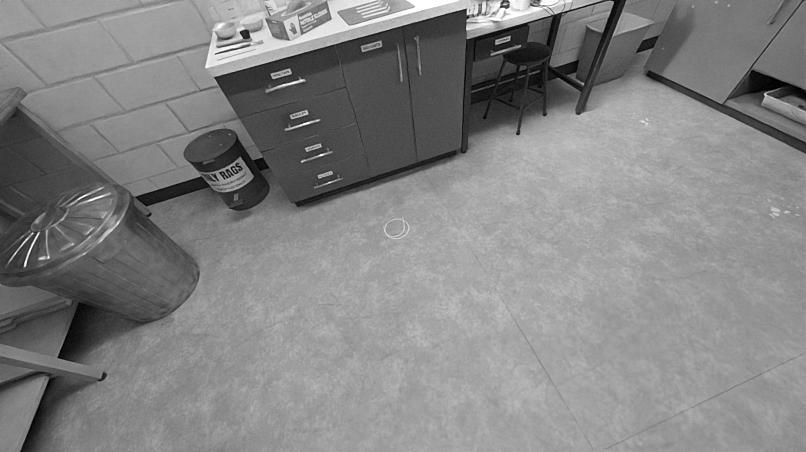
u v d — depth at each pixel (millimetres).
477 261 1478
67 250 1069
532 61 1735
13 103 1321
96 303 1271
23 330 1323
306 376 1244
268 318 1428
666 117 1964
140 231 1289
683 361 1111
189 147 1680
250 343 1363
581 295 1310
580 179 1725
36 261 1049
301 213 1836
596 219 1543
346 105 1429
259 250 1696
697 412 1015
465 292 1386
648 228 1473
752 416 991
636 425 1014
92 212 1162
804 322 1140
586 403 1069
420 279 1456
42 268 1048
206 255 1722
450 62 1444
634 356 1141
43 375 1202
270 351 1328
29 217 1183
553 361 1164
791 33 1507
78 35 1359
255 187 1876
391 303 1398
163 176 1954
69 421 1251
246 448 1113
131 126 1689
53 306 1356
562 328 1235
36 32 1310
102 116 1610
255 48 1171
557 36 2160
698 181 1612
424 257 1531
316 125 1452
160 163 1888
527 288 1360
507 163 1883
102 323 1526
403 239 1618
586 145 1894
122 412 1246
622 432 1007
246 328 1411
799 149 1655
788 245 1333
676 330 1178
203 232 1840
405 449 1052
